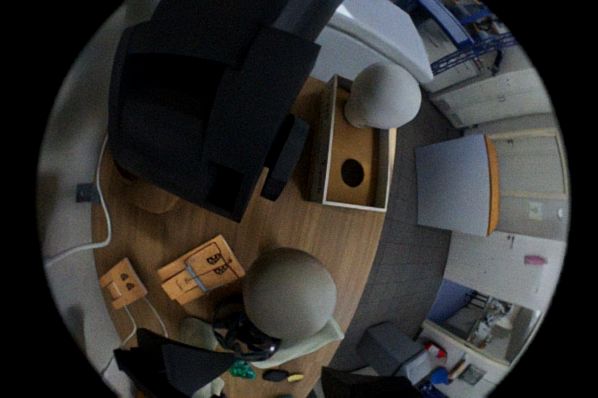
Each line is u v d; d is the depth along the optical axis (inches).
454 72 34.99
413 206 54.63
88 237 3.39
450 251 65.43
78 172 2.37
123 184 3.74
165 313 5.26
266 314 2.68
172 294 4.96
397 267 53.99
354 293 8.12
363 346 49.18
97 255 3.78
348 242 7.79
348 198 6.33
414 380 22.34
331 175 6.08
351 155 6.30
